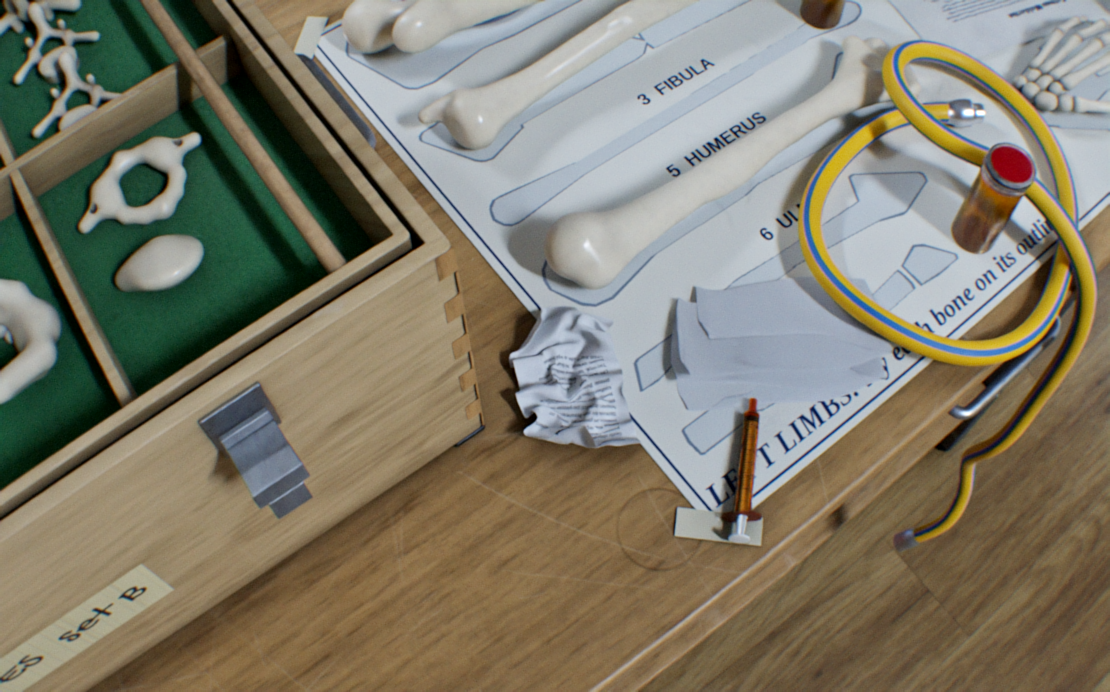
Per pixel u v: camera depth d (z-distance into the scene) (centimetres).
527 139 74.7
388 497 62.1
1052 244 70.6
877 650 134.7
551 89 74.6
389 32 75.7
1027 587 138.2
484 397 65.2
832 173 71.3
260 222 51.9
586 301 68.3
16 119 55.7
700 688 132.9
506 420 64.5
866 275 69.3
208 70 51.8
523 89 72.9
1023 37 80.3
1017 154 63.8
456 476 62.8
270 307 49.5
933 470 147.1
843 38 79.7
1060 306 66.8
